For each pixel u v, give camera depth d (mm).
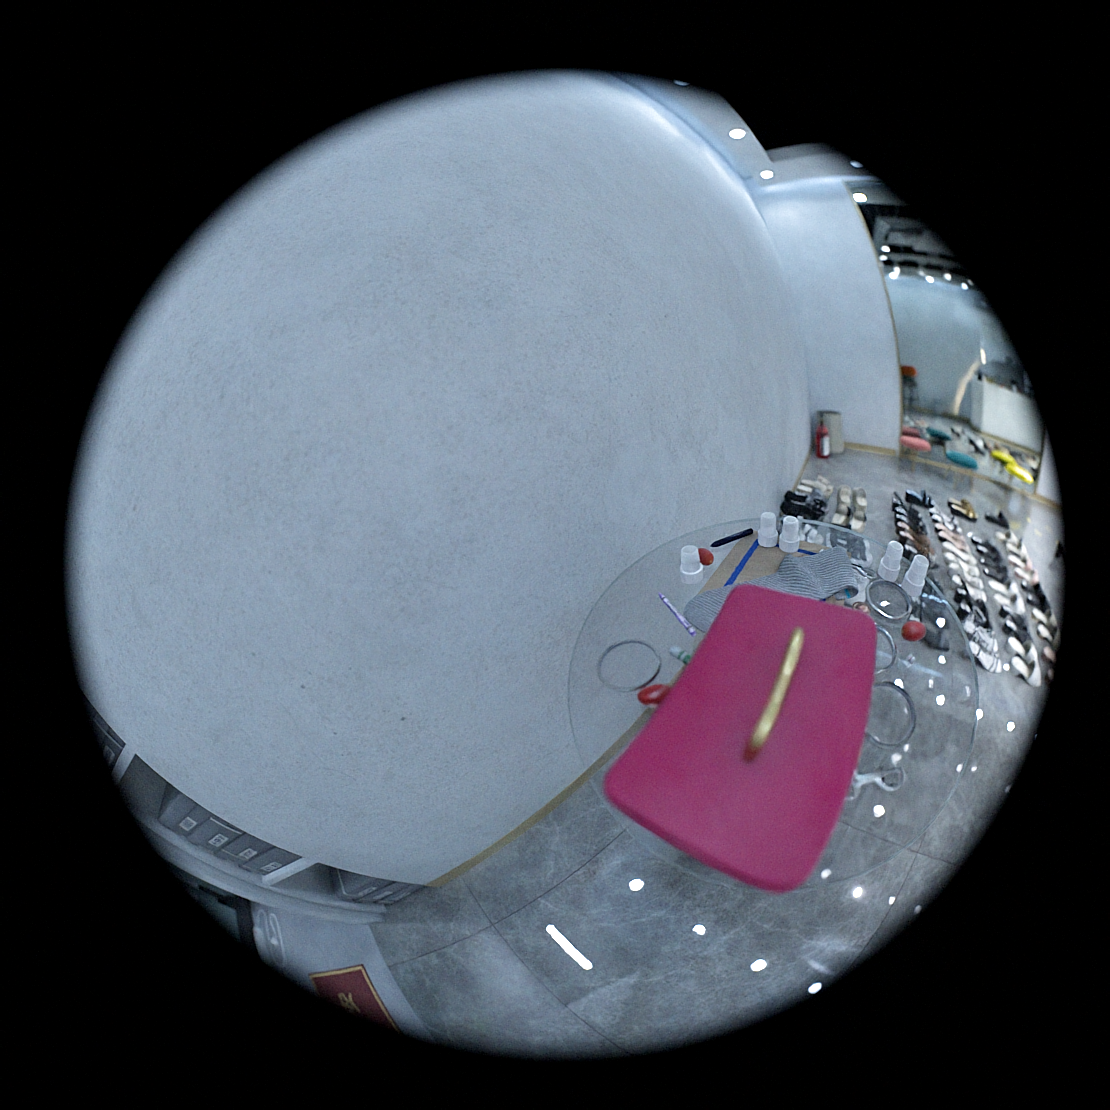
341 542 256
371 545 279
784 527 377
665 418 528
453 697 388
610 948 264
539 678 486
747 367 763
